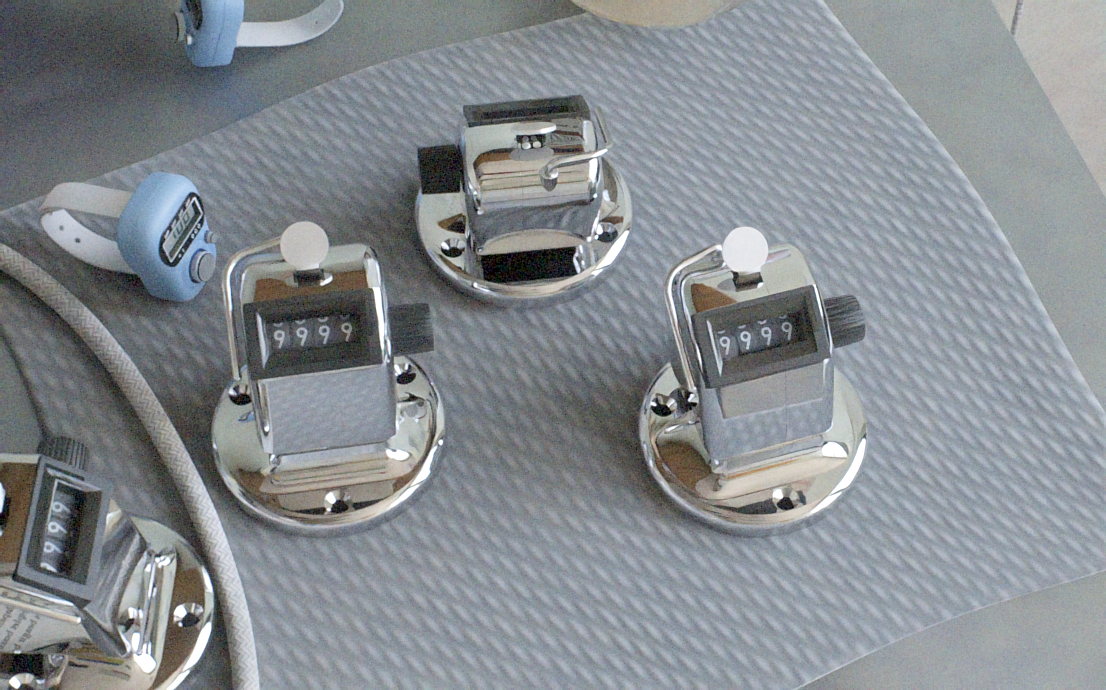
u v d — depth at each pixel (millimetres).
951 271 796
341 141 811
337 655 702
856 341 731
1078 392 771
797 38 850
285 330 706
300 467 723
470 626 710
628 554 727
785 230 801
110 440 738
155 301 769
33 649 670
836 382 758
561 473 742
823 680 708
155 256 741
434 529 728
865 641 714
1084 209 816
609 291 783
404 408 740
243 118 816
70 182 795
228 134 809
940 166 820
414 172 806
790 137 825
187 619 702
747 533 731
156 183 747
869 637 715
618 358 768
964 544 736
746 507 730
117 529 678
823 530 736
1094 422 764
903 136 827
